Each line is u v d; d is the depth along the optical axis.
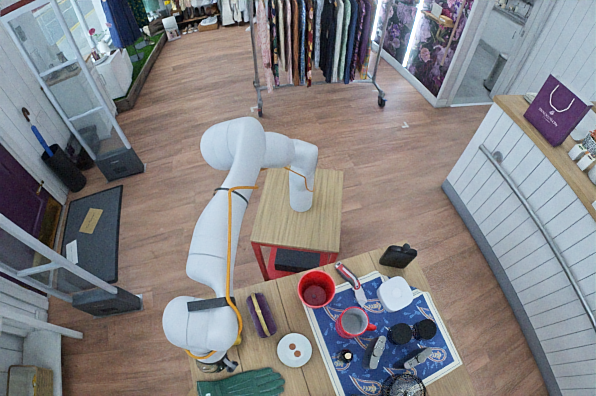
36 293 1.287
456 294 1.538
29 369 0.901
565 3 1.560
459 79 2.383
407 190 2.003
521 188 1.273
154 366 1.254
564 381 0.996
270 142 0.600
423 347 0.692
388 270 0.834
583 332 0.909
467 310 1.474
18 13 0.776
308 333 0.722
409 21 2.554
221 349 0.313
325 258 1.523
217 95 2.675
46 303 1.346
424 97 2.781
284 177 1.184
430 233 1.792
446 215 1.881
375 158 2.182
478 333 1.385
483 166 1.539
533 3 3.004
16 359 0.934
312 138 2.295
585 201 0.872
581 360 0.902
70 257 1.581
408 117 2.534
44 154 1.605
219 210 0.374
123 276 1.547
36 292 1.294
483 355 1.303
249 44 3.457
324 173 1.203
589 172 0.942
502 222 1.469
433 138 2.371
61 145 1.906
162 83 2.876
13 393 0.775
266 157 0.598
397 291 0.758
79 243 1.652
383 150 2.241
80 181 1.907
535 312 1.254
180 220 1.807
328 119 2.452
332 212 1.088
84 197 1.896
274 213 1.079
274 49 1.997
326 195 1.135
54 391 0.908
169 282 1.550
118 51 2.307
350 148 2.238
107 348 1.273
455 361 0.661
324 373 0.658
